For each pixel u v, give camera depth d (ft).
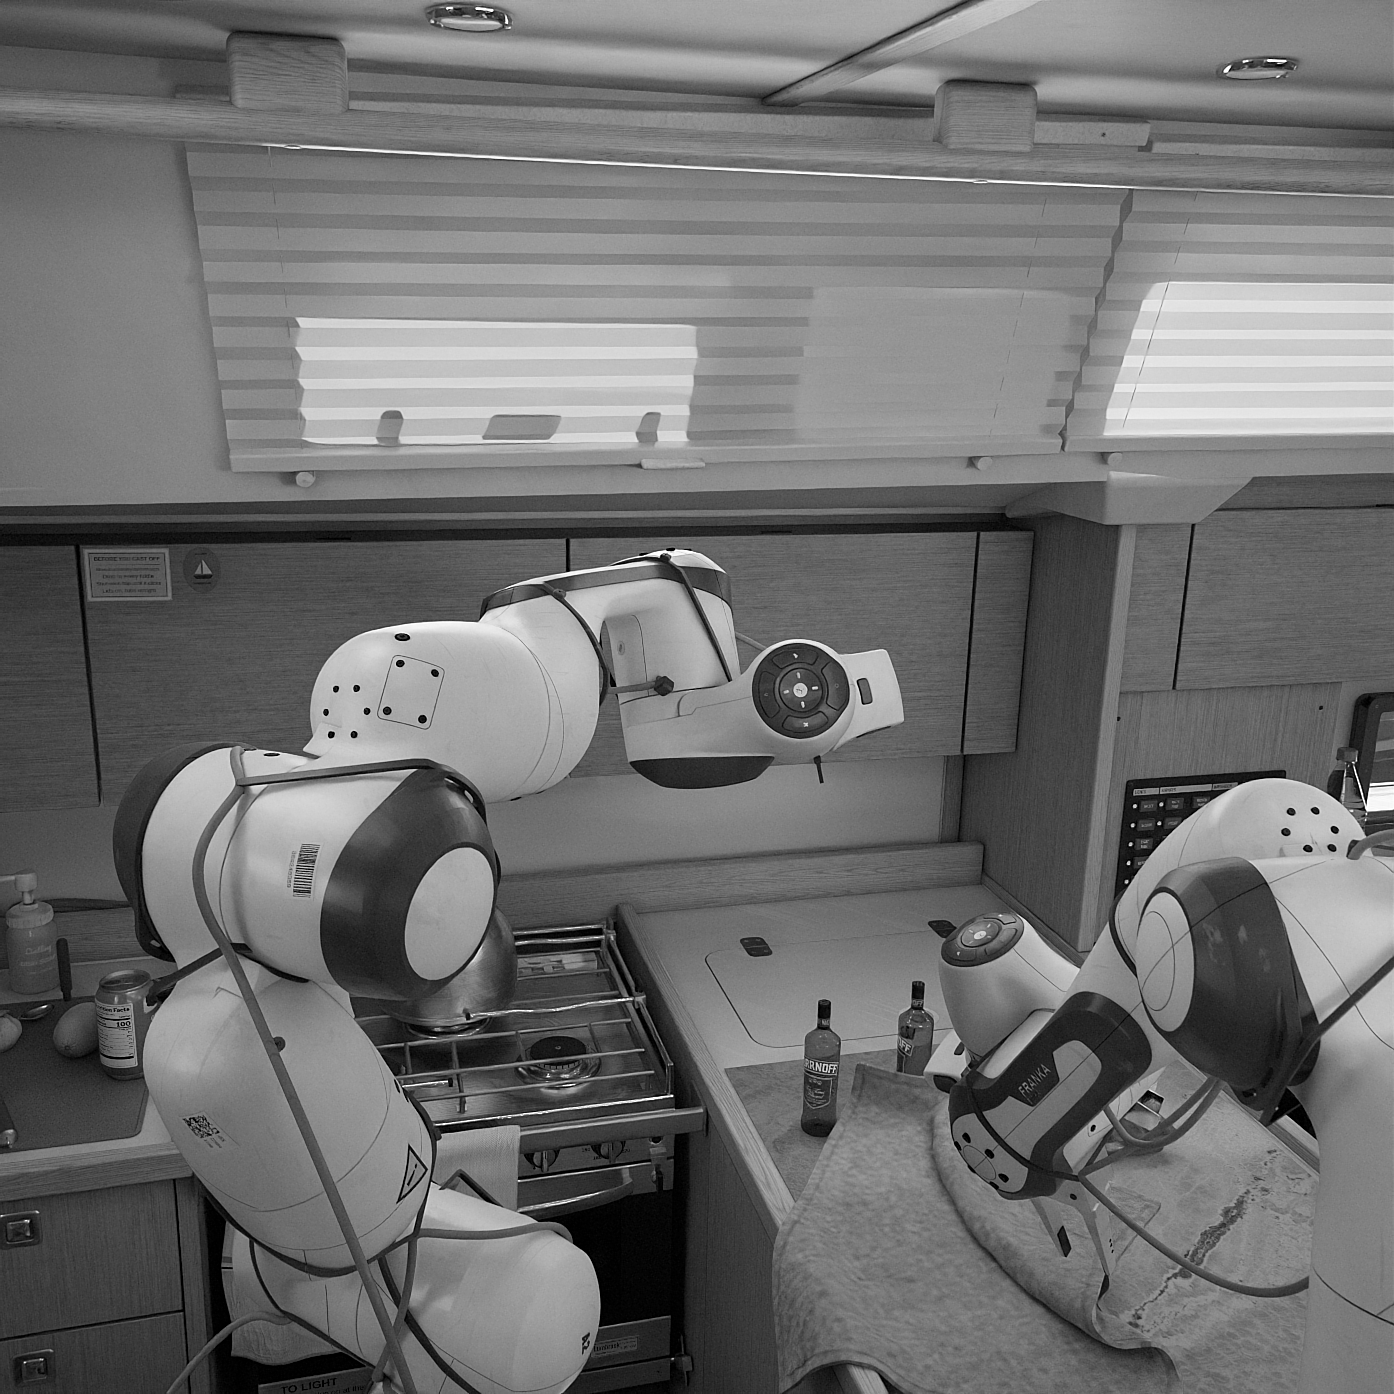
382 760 2.413
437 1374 2.750
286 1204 2.415
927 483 5.422
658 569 3.346
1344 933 2.148
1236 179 4.250
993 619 6.821
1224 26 3.252
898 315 4.896
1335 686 6.628
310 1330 2.863
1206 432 5.473
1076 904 6.546
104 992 5.311
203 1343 5.127
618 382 4.861
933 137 4.080
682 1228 5.902
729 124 4.348
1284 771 6.669
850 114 4.428
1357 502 6.456
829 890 7.260
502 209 4.411
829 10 3.154
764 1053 5.707
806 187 4.551
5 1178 4.727
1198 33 3.332
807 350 4.925
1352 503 6.451
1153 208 4.841
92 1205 4.881
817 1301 4.173
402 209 4.349
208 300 4.420
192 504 5.512
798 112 4.398
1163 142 4.676
